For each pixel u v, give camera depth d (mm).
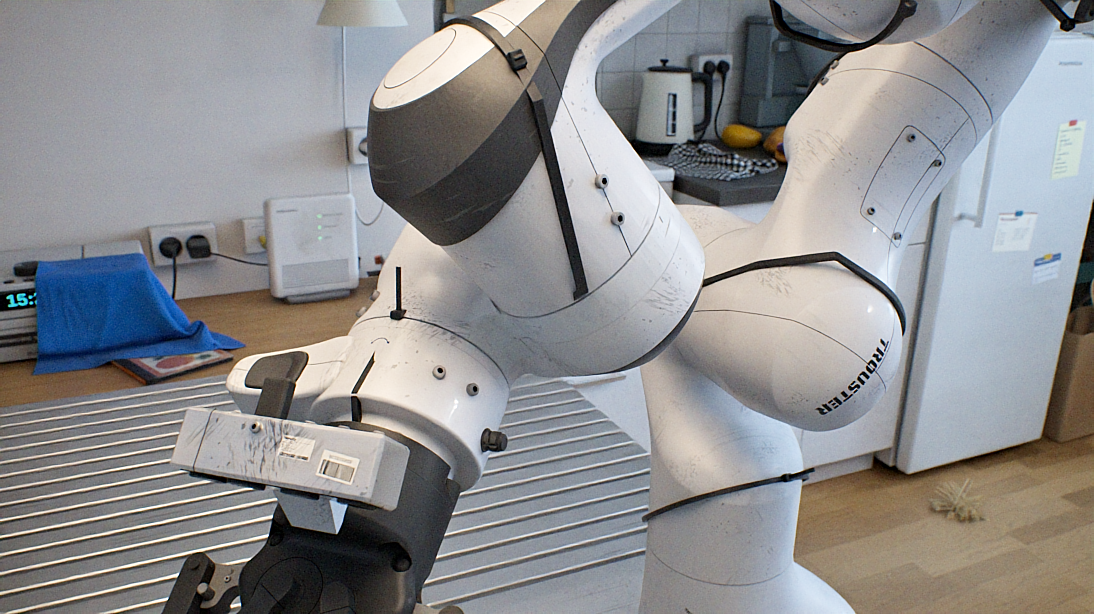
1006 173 2407
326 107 1773
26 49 1536
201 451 364
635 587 889
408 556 400
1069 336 2817
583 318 414
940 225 2404
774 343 539
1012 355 2654
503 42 365
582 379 2108
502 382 456
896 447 2661
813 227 572
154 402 1274
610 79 2543
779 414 558
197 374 1430
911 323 2519
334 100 1775
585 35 382
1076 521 2487
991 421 2708
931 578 2238
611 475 1108
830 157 594
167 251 1662
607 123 401
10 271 1481
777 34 2580
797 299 541
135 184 1671
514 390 1330
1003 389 2685
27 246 1628
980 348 2583
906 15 434
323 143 1792
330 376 433
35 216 1619
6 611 856
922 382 2530
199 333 1530
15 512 1011
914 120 591
